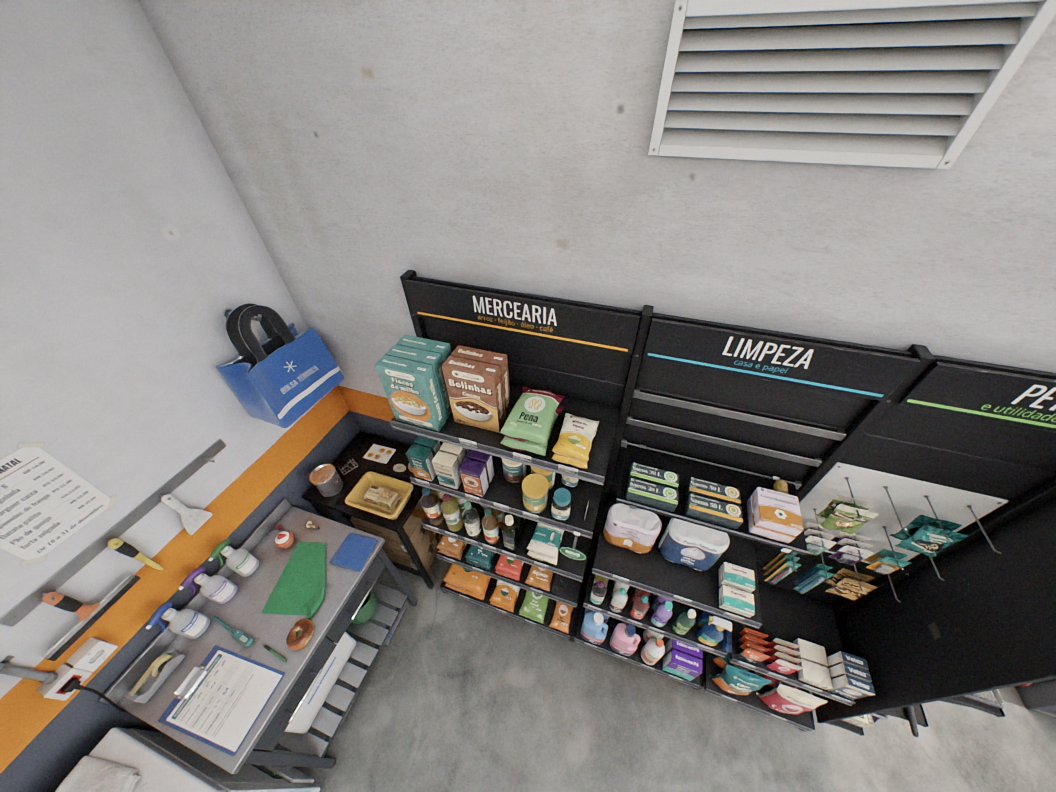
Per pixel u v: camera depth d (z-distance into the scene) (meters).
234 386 1.459
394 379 1.200
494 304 1.217
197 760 1.328
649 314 1.083
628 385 1.279
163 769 1.197
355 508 1.863
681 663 1.791
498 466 1.621
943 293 0.875
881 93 0.693
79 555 1.152
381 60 0.929
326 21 0.912
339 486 1.956
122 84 1.030
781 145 0.766
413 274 1.312
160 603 1.407
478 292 1.206
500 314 1.236
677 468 1.394
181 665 1.403
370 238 1.298
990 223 0.771
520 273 1.198
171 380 1.284
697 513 1.225
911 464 1.158
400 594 2.160
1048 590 1.022
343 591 1.581
